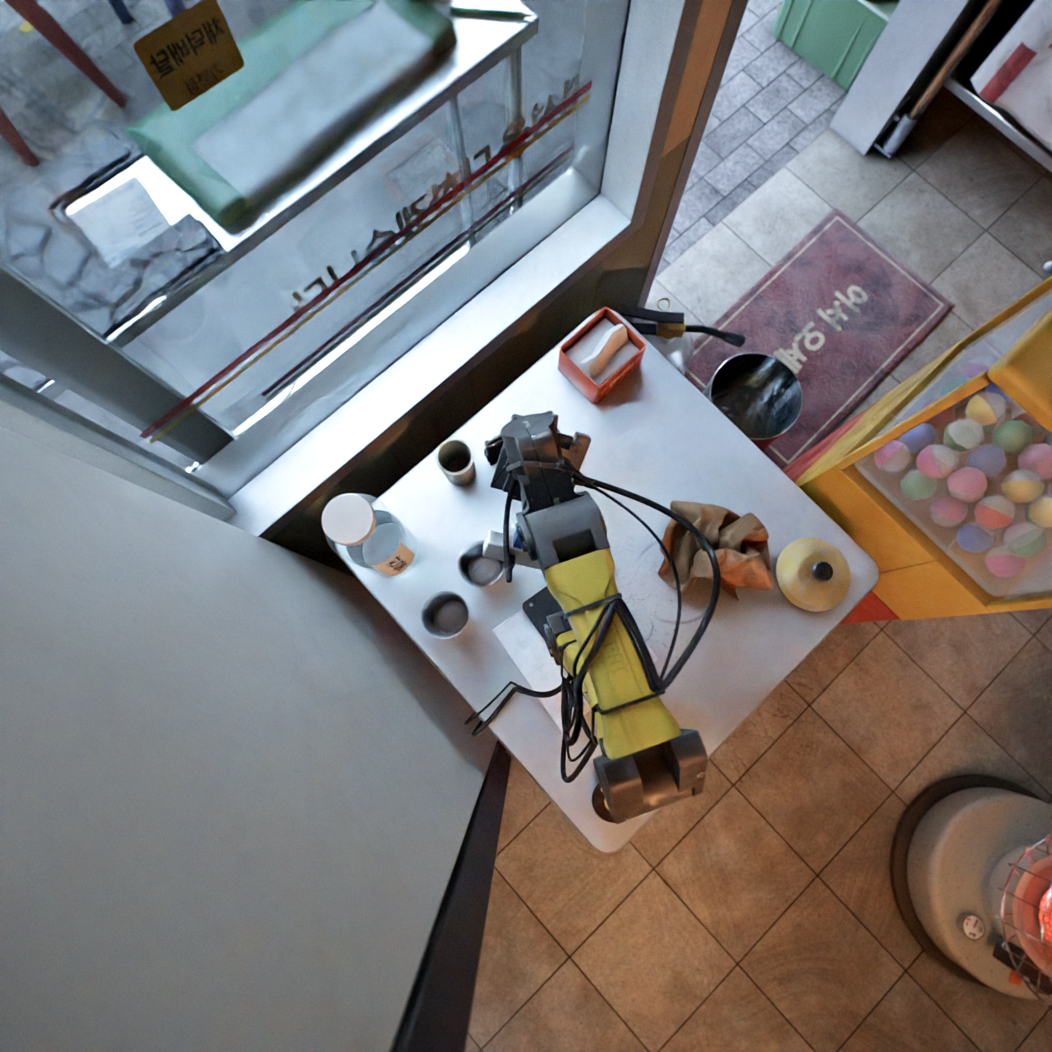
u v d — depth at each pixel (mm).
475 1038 1462
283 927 302
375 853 445
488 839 720
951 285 1872
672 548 966
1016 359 618
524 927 1511
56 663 309
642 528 979
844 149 1966
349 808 466
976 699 1626
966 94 1758
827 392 1792
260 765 402
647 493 991
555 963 1495
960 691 1630
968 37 1581
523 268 1037
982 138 1977
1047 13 1416
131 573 456
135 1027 203
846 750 1599
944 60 1785
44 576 358
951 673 1640
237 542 773
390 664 997
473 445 1005
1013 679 1637
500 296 1026
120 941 223
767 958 1500
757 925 1514
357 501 721
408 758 690
